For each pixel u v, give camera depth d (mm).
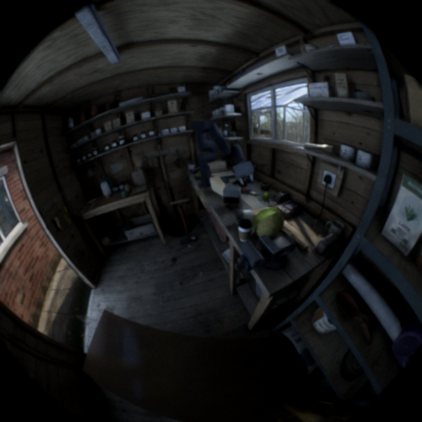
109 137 1402
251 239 686
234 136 1401
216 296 1270
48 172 793
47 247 1359
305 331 525
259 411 179
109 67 512
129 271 1569
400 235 144
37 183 626
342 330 264
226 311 1125
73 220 1252
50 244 1463
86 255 1375
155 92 1301
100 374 281
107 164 1579
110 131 1201
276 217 584
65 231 1056
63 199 1085
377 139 271
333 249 536
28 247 863
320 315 497
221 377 406
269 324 950
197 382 382
